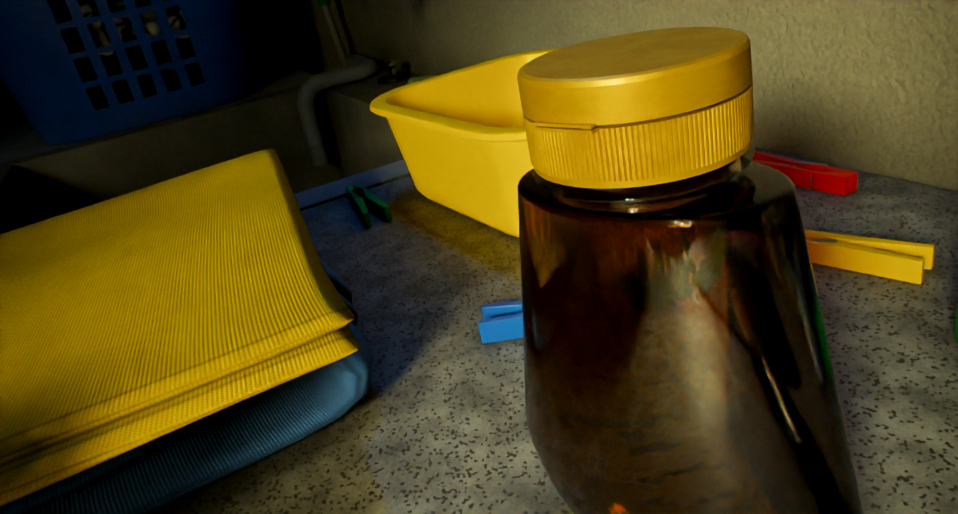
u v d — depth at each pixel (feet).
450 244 1.354
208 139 3.303
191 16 3.375
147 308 0.920
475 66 1.751
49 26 3.123
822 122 1.383
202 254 1.064
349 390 0.872
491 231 1.376
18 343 0.921
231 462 0.804
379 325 1.112
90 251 1.231
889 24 1.195
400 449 0.828
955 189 1.193
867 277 0.982
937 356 0.805
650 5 1.705
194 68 3.728
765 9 1.410
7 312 1.043
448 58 2.892
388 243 1.416
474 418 0.855
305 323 0.756
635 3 1.751
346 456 0.834
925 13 1.136
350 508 0.754
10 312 1.040
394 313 1.139
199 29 3.415
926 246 0.962
